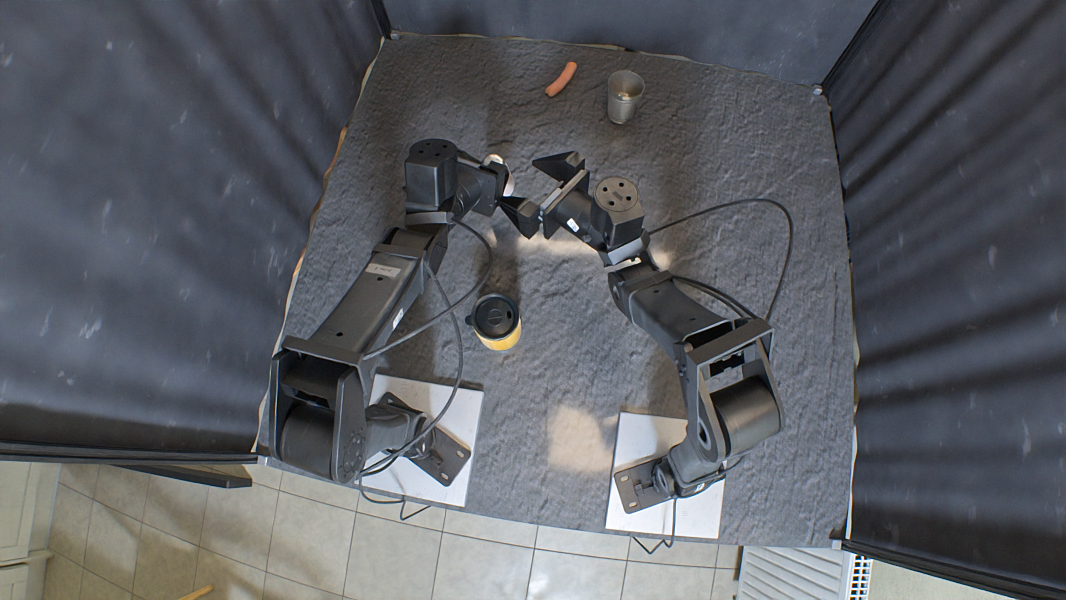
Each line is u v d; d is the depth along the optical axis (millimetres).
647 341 857
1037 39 404
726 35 949
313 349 406
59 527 1569
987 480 461
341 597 1521
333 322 451
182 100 524
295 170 850
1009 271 474
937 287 621
